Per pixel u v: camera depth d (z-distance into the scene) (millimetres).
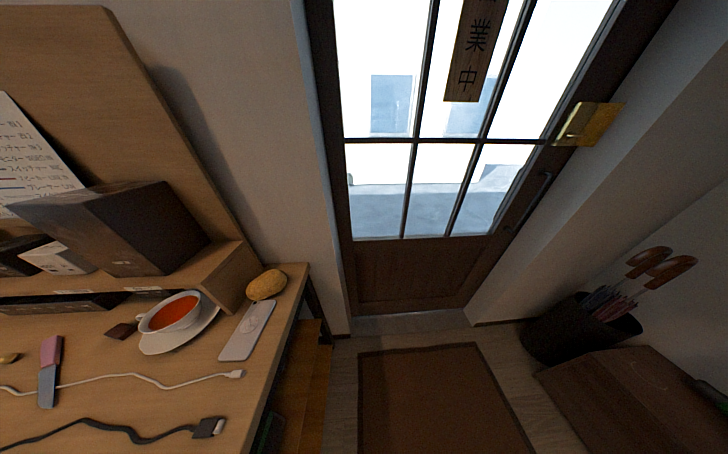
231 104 289
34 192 291
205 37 238
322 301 713
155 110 253
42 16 189
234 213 423
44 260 289
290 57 259
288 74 271
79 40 203
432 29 333
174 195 333
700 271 512
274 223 451
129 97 240
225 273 362
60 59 211
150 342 316
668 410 455
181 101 280
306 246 511
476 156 502
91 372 284
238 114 298
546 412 701
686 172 443
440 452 612
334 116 412
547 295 848
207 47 244
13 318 367
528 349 894
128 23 223
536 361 864
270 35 242
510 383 789
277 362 320
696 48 304
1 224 308
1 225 310
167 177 316
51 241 337
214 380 278
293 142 334
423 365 855
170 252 322
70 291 290
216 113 295
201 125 304
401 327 1034
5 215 306
